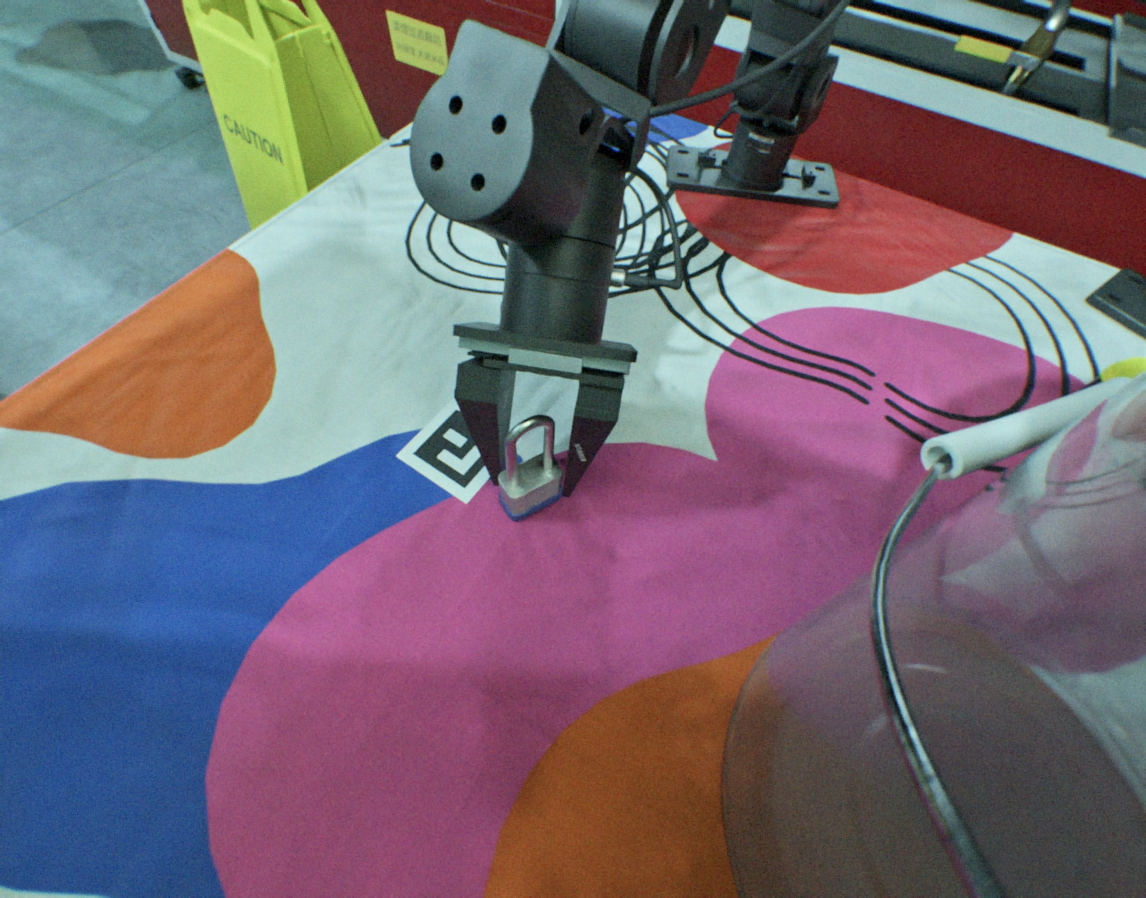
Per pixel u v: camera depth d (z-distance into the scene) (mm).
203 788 283
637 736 304
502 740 301
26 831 270
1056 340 485
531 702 311
